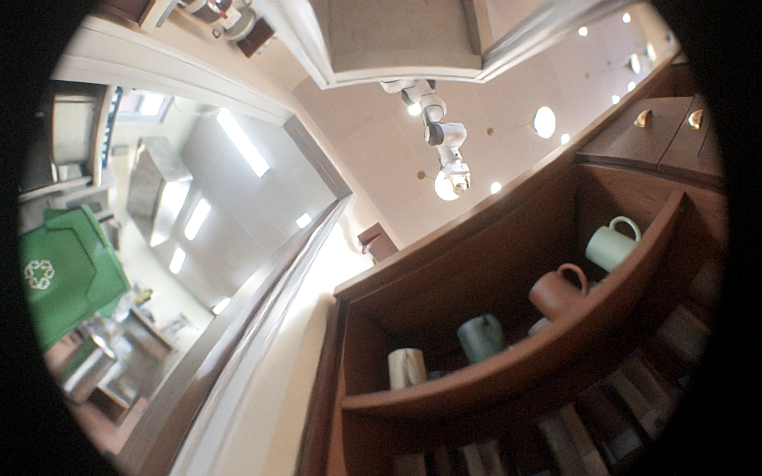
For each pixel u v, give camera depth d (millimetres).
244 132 1878
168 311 2529
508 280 412
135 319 749
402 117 1858
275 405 156
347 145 2005
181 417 98
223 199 2281
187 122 1576
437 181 1421
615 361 161
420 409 208
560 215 326
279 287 399
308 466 103
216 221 2444
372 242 900
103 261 324
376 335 427
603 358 195
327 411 189
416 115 1833
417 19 215
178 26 243
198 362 213
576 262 369
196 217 2329
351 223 984
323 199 2299
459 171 629
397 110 1824
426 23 218
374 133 1945
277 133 1918
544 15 75
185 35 283
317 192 2257
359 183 2198
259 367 182
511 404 297
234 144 1940
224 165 2058
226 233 2541
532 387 263
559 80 1397
